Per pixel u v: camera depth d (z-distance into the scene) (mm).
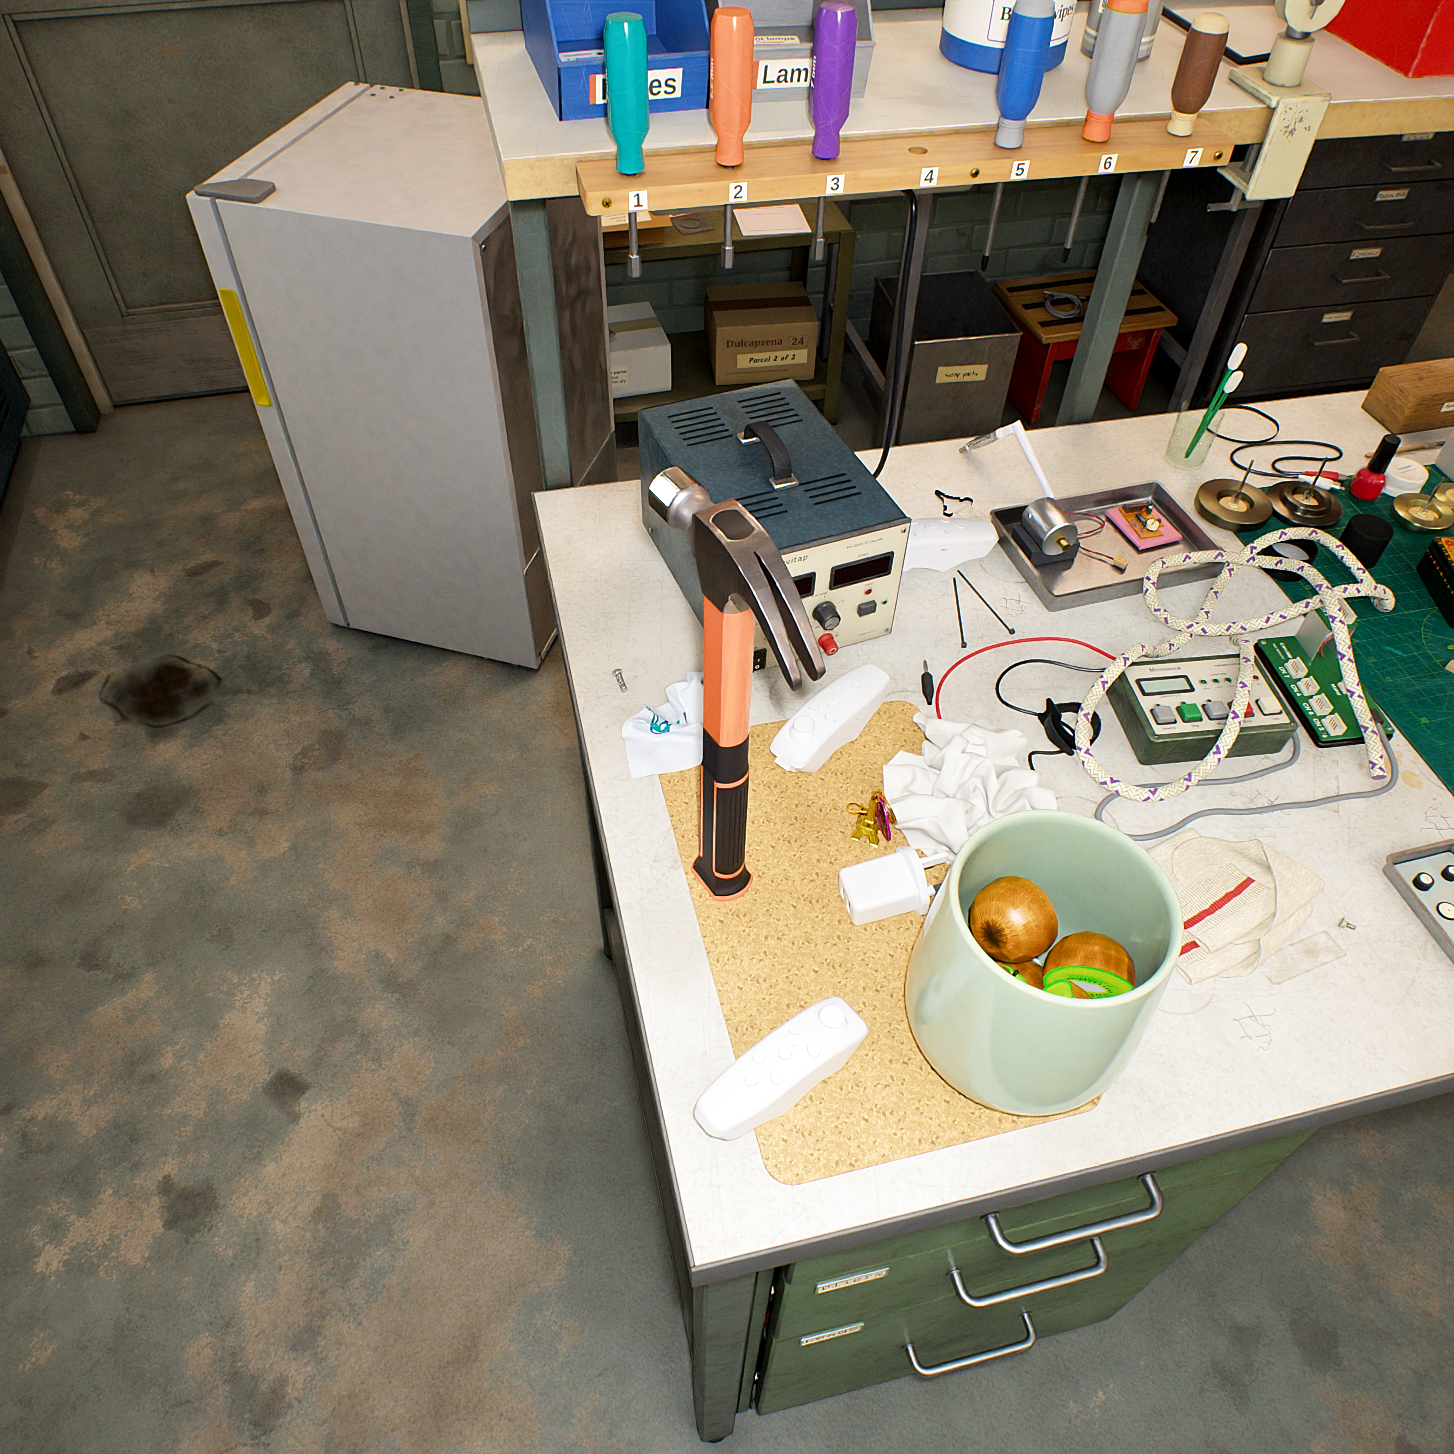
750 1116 676
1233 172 818
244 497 2499
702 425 987
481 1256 1452
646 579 1055
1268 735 897
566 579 1053
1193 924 797
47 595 2275
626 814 872
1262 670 936
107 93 2243
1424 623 1031
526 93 746
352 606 2155
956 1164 696
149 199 2409
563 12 795
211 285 2576
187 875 1833
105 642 2188
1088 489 1162
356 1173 1519
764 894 823
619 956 1569
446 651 2188
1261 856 850
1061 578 1066
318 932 1767
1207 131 737
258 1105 1579
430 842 1886
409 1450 1306
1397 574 1077
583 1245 1464
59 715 2059
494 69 775
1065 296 2653
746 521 585
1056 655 998
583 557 1074
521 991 1706
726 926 804
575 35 808
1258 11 903
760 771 900
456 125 1760
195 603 2266
